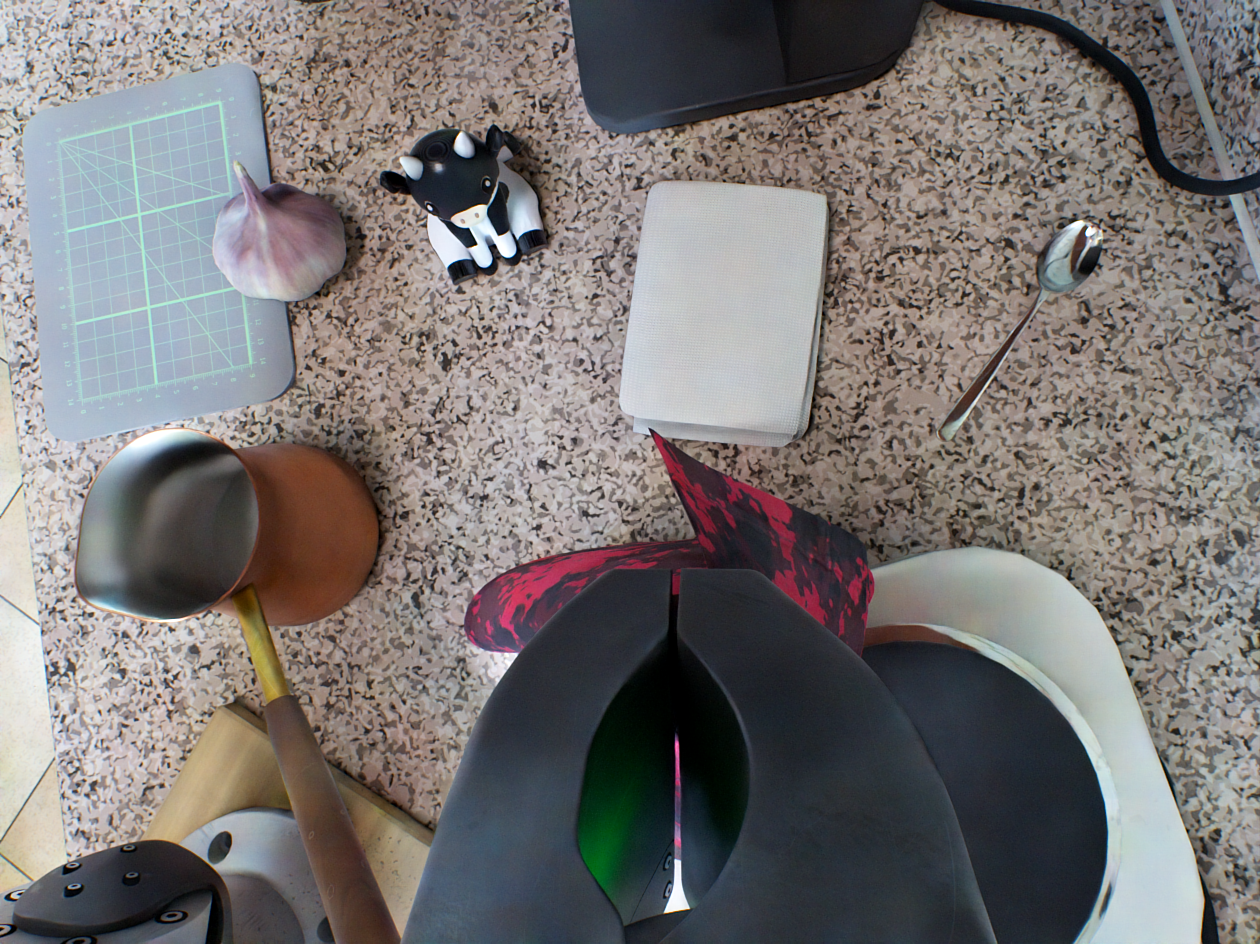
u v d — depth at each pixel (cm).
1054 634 28.6
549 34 40.1
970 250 36.3
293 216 36.3
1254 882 32.1
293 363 39.4
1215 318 34.7
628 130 38.1
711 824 13.8
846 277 36.8
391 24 41.2
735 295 34.5
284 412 39.4
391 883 34.8
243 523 38.6
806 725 10.9
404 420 38.6
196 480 35.8
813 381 35.1
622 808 13.0
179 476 33.9
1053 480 34.7
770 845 9.3
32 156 42.4
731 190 35.3
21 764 135.0
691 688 13.2
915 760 10.3
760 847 9.3
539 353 38.2
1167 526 34.0
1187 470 34.1
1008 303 35.8
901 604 29.3
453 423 38.3
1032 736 27.5
